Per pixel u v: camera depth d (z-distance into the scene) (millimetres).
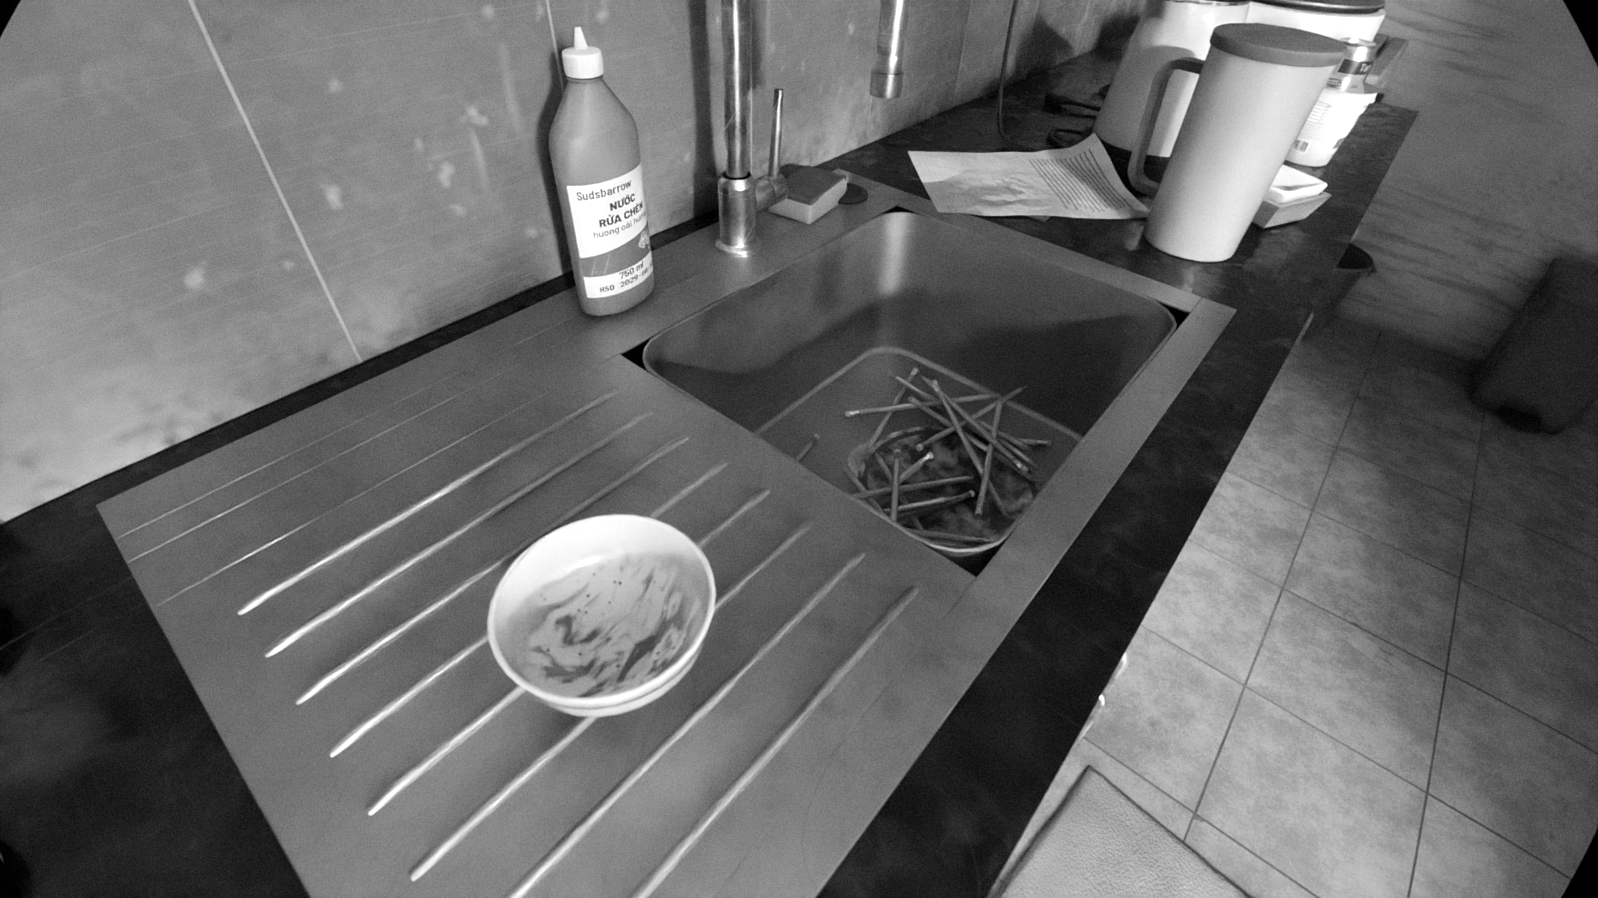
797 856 321
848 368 920
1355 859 1072
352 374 581
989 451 757
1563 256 1850
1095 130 988
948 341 898
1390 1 1832
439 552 444
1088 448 536
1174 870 1051
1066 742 367
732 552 451
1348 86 960
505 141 599
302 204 503
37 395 437
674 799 338
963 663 397
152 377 482
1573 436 1862
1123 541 472
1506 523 1614
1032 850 1067
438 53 526
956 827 335
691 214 813
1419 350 2151
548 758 348
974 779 352
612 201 585
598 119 543
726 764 351
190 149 440
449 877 309
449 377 577
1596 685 1299
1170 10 838
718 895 308
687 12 678
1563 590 1470
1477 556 1536
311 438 518
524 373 584
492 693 375
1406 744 1211
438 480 490
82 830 318
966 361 894
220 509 464
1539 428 1821
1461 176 1914
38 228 401
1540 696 1283
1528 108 1753
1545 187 1807
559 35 591
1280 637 1368
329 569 431
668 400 563
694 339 671
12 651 384
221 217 470
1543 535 1589
